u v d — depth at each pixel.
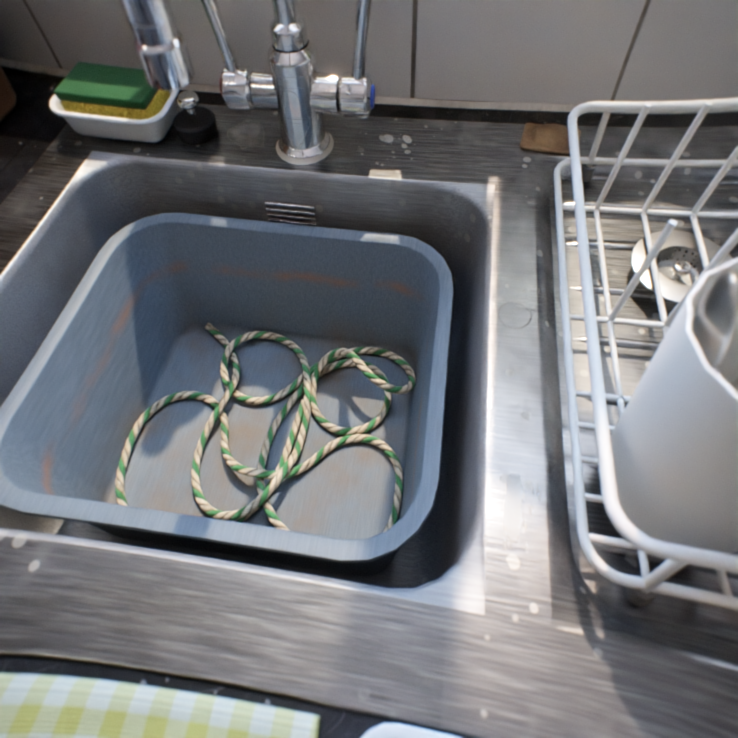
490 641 0.271
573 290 0.412
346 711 0.259
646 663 0.264
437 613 0.278
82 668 0.275
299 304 0.561
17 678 0.264
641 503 0.273
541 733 0.250
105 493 0.495
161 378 0.568
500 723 0.252
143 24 0.243
